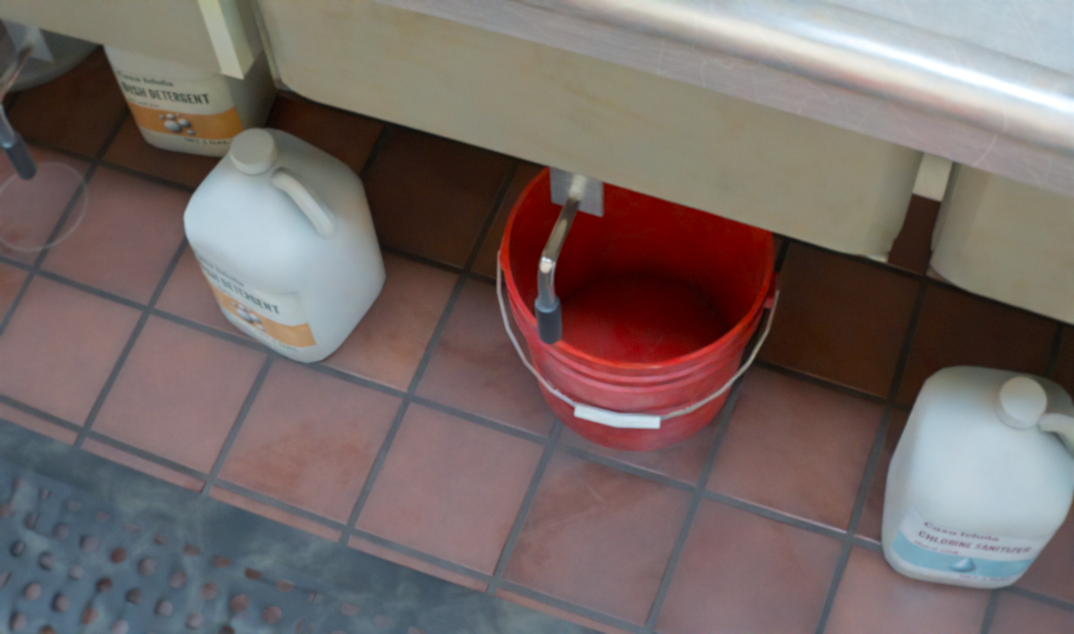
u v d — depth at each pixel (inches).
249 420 63.06
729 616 58.29
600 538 60.04
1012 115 25.84
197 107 65.63
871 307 64.37
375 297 65.11
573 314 64.51
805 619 58.08
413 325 64.85
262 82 68.39
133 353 64.78
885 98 26.79
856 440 61.52
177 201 68.38
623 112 38.63
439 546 60.15
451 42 38.63
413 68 40.31
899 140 27.86
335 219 58.52
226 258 58.29
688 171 39.89
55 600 59.54
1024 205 35.66
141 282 66.44
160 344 64.93
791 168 38.05
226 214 57.47
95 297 66.19
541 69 38.27
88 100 71.44
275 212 56.95
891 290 64.71
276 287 58.17
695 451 61.61
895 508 56.35
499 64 38.74
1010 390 50.01
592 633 58.12
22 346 65.18
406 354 64.21
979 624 57.58
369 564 59.74
